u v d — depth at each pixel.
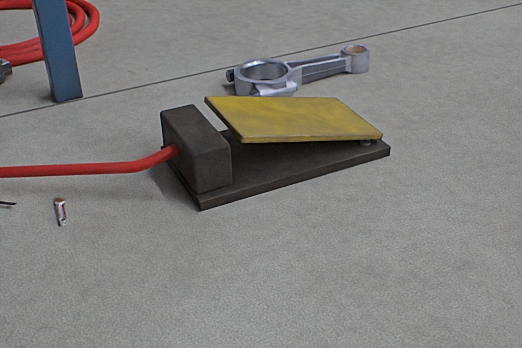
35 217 0.651
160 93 0.871
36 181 0.704
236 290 0.559
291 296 0.552
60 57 0.826
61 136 0.782
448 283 0.561
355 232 0.621
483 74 0.899
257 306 0.543
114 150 0.753
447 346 0.504
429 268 0.577
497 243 0.603
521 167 0.707
